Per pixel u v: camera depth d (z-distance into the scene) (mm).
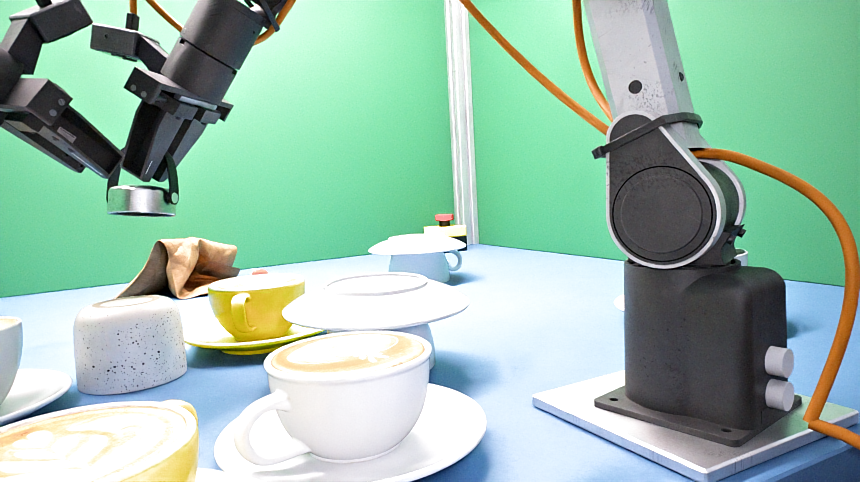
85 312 513
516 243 1328
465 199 1428
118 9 1104
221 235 1210
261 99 1231
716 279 351
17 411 423
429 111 1414
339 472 329
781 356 346
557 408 404
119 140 1116
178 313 549
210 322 667
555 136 1188
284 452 329
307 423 325
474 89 1411
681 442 342
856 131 736
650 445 340
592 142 1105
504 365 522
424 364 346
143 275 919
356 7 1316
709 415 356
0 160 1035
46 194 1068
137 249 1140
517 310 728
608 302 744
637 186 355
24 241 1057
